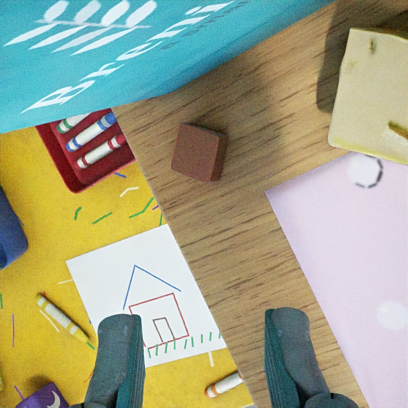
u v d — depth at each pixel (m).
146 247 0.928
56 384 1.048
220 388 0.914
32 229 1.005
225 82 0.384
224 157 0.393
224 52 0.349
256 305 0.406
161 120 0.406
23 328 1.053
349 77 0.323
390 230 0.363
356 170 0.364
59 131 0.929
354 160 0.363
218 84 0.386
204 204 0.406
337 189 0.371
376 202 0.363
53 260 1.001
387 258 0.367
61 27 0.196
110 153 0.918
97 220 0.953
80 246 0.975
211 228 0.408
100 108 0.344
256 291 0.404
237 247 0.403
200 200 0.407
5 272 1.044
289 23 0.352
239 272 0.406
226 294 0.413
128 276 0.951
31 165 0.981
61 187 0.967
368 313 0.378
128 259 0.945
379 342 0.379
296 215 0.383
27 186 0.992
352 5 0.348
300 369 0.233
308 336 0.249
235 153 0.391
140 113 0.411
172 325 0.938
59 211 0.977
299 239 0.386
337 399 0.222
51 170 0.968
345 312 0.384
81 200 0.958
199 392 0.943
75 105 0.312
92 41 0.223
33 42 0.199
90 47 0.229
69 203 0.967
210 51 0.331
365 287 0.376
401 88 0.314
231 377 0.905
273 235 0.392
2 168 1.004
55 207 0.979
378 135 0.321
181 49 0.302
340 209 0.372
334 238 0.377
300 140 0.374
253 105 0.380
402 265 0.365
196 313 0.917
